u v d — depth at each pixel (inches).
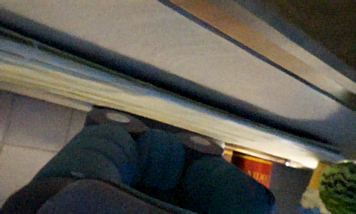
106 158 2.56
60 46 5.94
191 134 3.78
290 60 3.84
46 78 7.05
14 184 26.38
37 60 5.44
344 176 14.81
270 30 3.23
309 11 3.47
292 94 5.49
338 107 5.66
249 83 5.41
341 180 14.82
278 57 3.83
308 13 3.47
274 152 23.95
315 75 4.18
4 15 4.81
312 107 6.12
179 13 3.27
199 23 3.44
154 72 6.27
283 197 49.38
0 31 5.05
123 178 2.65
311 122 7.75
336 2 3.79
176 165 3.36
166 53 4.79
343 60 3.99
